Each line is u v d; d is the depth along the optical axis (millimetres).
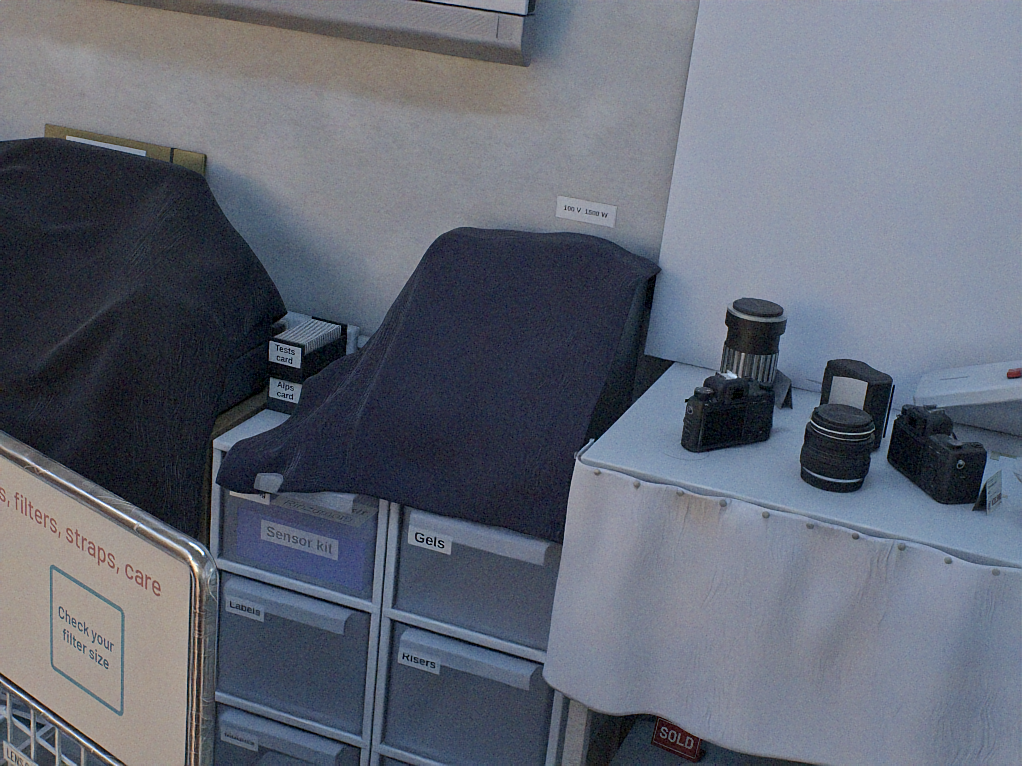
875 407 1835
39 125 2458
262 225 2357
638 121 2086
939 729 1668
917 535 1645
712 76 2012
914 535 1645
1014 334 1943
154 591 776
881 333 2004
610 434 1834
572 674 1837
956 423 1992
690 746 2213
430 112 2197
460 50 2067
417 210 2250
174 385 2066
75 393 2123
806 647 1727
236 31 2276
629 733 2267
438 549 1984
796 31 1961
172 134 2370
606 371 1954
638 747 2234
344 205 2293
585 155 2128
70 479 803
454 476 1950
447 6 2039
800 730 1764
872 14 1923
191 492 2096
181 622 766
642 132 2088
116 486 2132
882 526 1659
